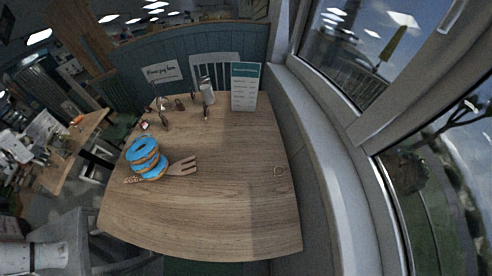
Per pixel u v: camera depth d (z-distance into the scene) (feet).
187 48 2.024
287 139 1.559
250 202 0.839
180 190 0.843
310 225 0.864
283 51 1.821
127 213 0.626
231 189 0.893
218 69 2.661
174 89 2.999
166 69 2.364
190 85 2.983
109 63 1.772
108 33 4.962
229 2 9.781
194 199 0.815
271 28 1.702
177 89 3.021
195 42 1.940
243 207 0.813
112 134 2.172
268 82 2.380
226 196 0.856
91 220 1.557
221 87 3.191
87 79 2.643
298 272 0.820
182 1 6.899
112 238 1.176
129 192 0.741
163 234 0.608
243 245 0.639
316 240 0.722
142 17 7.858
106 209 0.578
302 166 1.148
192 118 1.347
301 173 1.161
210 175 0.950
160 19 12.743
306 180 1.051
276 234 0.692
